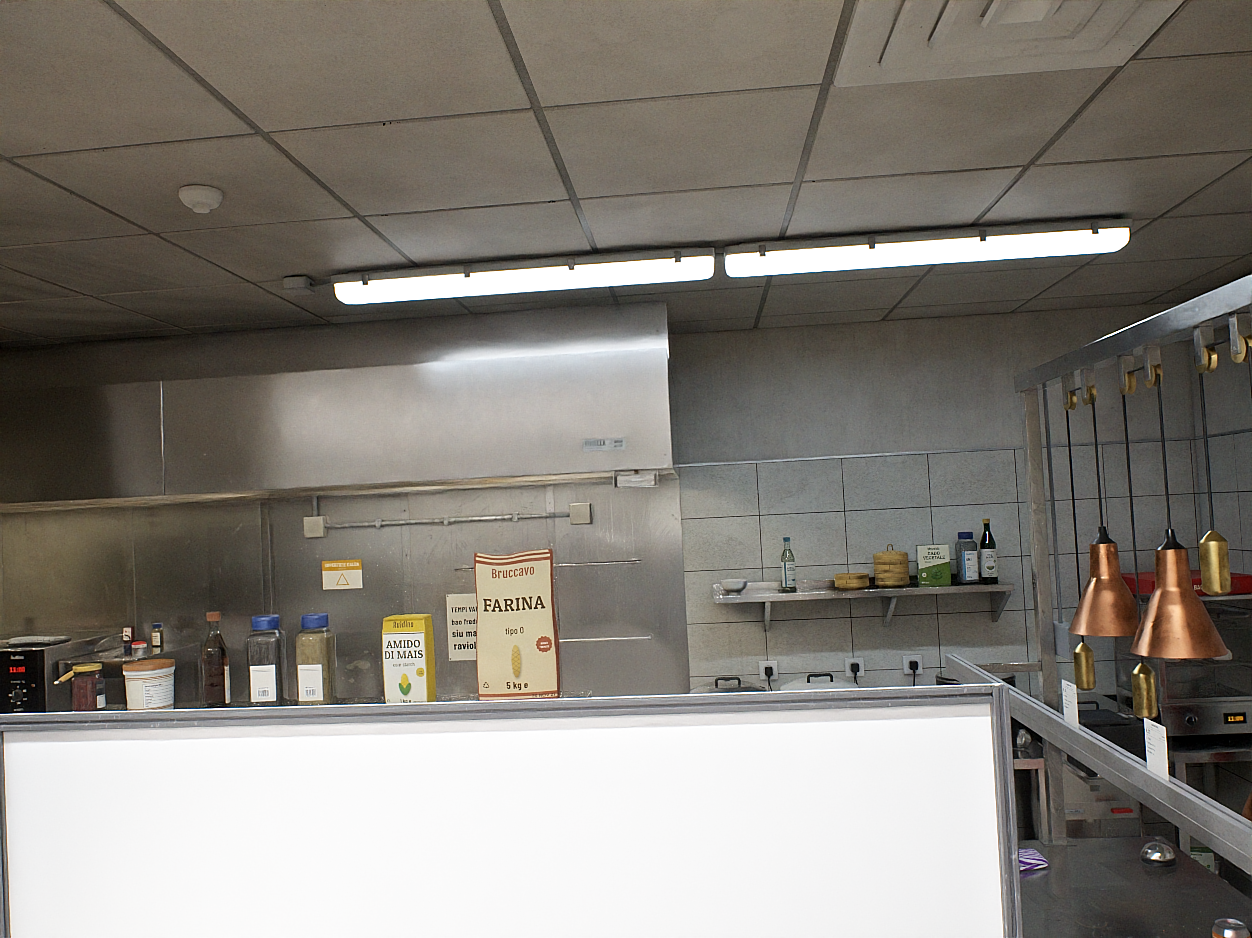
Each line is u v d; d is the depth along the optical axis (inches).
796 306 164.81
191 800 52.66
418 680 91.56
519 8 63.96
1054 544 107.11
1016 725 163.52
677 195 103.80
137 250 113.26
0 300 132.74
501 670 90.04
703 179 99.16
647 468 142.37
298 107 77.23
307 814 52.01
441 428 145.33
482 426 144.79
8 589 194.62
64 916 53.10
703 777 50.10
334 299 143.04
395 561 187.76
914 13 65.61
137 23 63.48
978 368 179.66
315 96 75.42
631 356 143.24
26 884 53.39
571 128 84.36
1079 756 70.46
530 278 124.60
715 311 165.68
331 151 86.71
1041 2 65.10
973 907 48.56
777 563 181.36
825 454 181.51
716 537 182.53
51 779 53.49
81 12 61.24
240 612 190.10
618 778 50.51
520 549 185.70
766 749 49.85
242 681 189.51
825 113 83.79
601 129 84.91
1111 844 105.53
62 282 125.37
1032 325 179.10
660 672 182.43
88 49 65.99
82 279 124.49
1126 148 95.53
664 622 182.73
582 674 183.70
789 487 181.71
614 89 77.00
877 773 49.27
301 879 51.90
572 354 144.03
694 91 78.08
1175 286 162.79
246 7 61.92
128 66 68.77
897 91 79.88
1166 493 77.75
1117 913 88.09
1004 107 84.10
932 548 172.09
